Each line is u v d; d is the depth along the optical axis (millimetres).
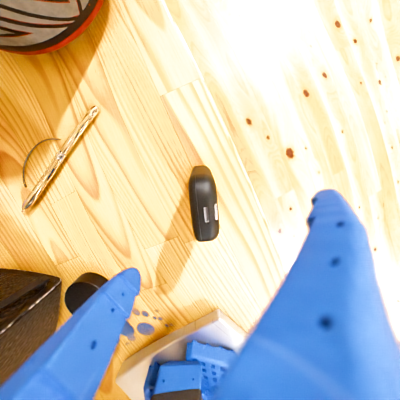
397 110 902
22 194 165
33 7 104
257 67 849
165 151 167
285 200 929
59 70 153
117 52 154
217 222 105
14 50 127
